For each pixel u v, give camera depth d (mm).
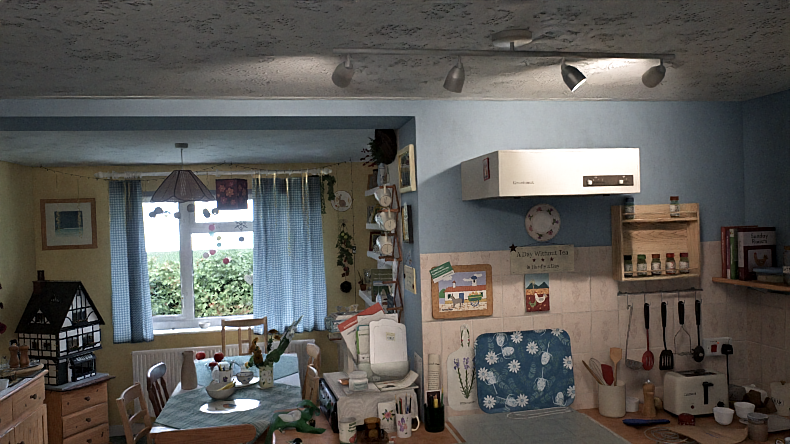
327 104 2738
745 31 1881
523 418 2726
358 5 1542
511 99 2867
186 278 5702
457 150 2850
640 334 3022
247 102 2675
